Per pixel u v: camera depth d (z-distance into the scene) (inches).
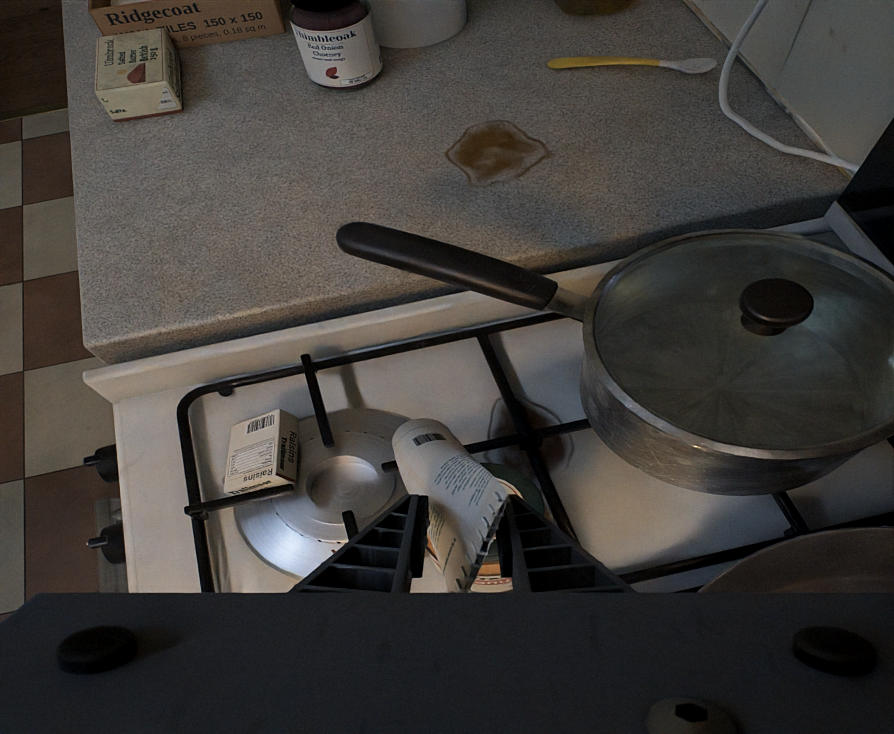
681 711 2.16
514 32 29.42
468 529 6.05
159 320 22.70
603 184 24.53
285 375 22.39
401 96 27.74
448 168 25.46
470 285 18.22
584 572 5.13
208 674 2.46
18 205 75.97
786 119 25.62
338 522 19.39
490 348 22.32
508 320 23.56
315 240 24.06
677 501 19.91
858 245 21.79
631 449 17.98
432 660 2.53
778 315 15.20
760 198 23.71
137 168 26.57
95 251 24.48
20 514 57.00
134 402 22.85
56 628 2.76
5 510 57.27
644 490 20.15
